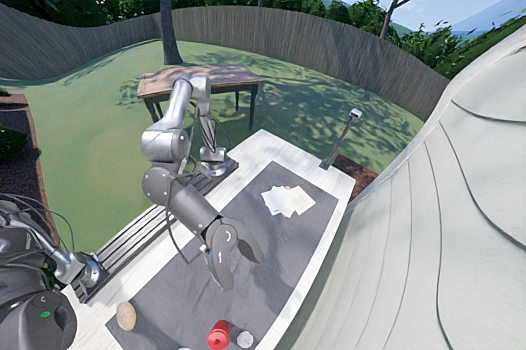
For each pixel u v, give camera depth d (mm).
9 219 242
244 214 712
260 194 787
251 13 4883
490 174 184
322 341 437
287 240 657
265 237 656
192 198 276
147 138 247
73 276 340
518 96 212
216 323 418
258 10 4688
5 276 180
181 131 266
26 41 3899
